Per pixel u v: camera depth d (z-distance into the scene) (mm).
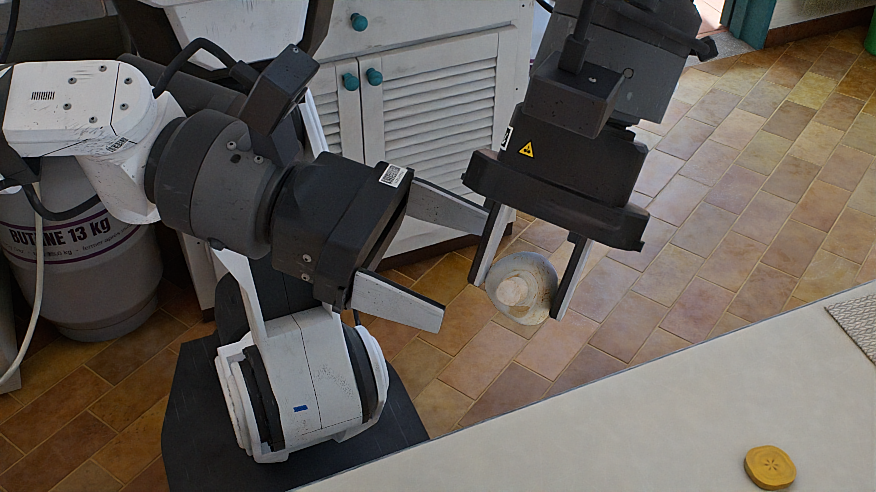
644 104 508
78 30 1998
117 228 1770
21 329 1980
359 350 1116
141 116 562
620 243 532
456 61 1788
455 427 1795
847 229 2283
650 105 511
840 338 940
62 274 1766
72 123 551
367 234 551
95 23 2004
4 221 1687
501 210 556
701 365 909
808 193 2395
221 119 583
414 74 1778
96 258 1770
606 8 493
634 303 2069
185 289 2086
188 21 827
